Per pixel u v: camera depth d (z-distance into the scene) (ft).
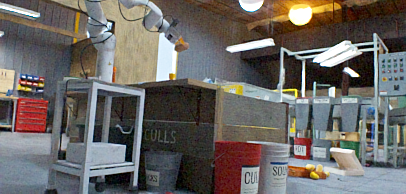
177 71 39.677
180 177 6.947
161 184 6.224
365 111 14.741
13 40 25.172
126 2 5.447
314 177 9.171
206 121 6.559
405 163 16.043
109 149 5.142
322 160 15.372
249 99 7.433
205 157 6.455
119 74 17.190
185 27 41.053
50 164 5.056
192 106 6.939
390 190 7.749
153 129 7.909
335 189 7.771
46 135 22.992
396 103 34.709
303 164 13.679
